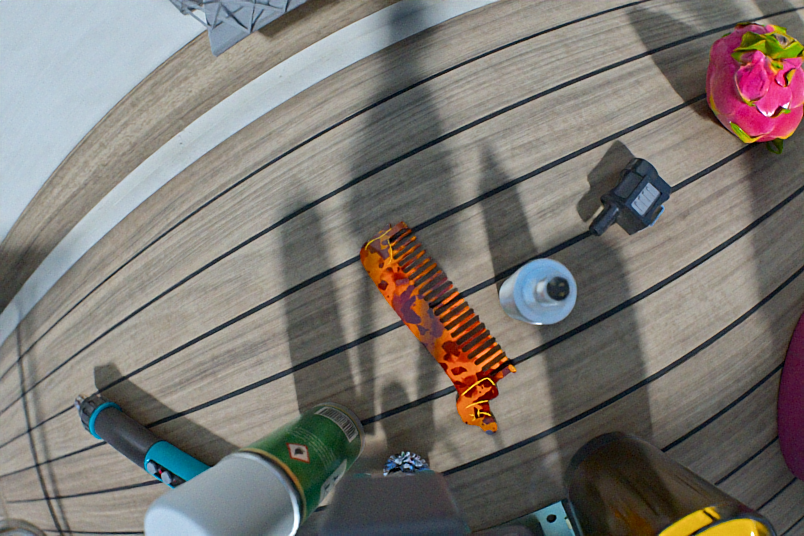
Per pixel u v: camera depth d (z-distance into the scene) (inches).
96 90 7.09
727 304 6.90
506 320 8.06
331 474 6.07
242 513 3.70
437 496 2.80
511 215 8.36
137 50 6.85
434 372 8.22
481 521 7.43
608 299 7.63
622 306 7.57
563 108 8.46
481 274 8.31
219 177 10.32
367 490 3.04
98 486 10.02
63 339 11.30
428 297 8.48
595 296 7.71
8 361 12.64
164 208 10.69
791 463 5.36
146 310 10.29
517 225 8.30
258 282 9.48
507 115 8.73
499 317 8.10
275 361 9.05
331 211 9.32
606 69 8.38
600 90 8.31
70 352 11.09
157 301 10.22
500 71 8.94
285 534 4.31
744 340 6.66
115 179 10.40
